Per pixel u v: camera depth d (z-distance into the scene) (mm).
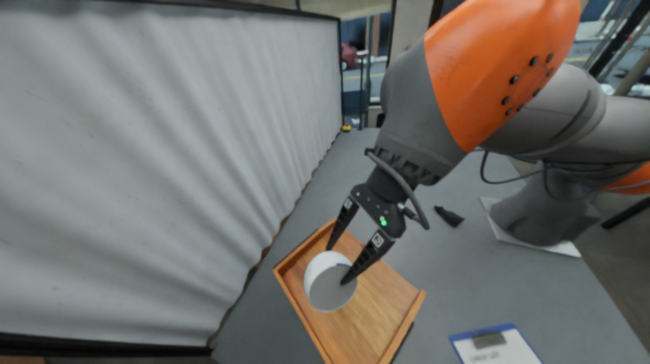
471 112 139
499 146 243
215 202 533
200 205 469
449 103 143
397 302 400
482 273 602
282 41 704
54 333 264
